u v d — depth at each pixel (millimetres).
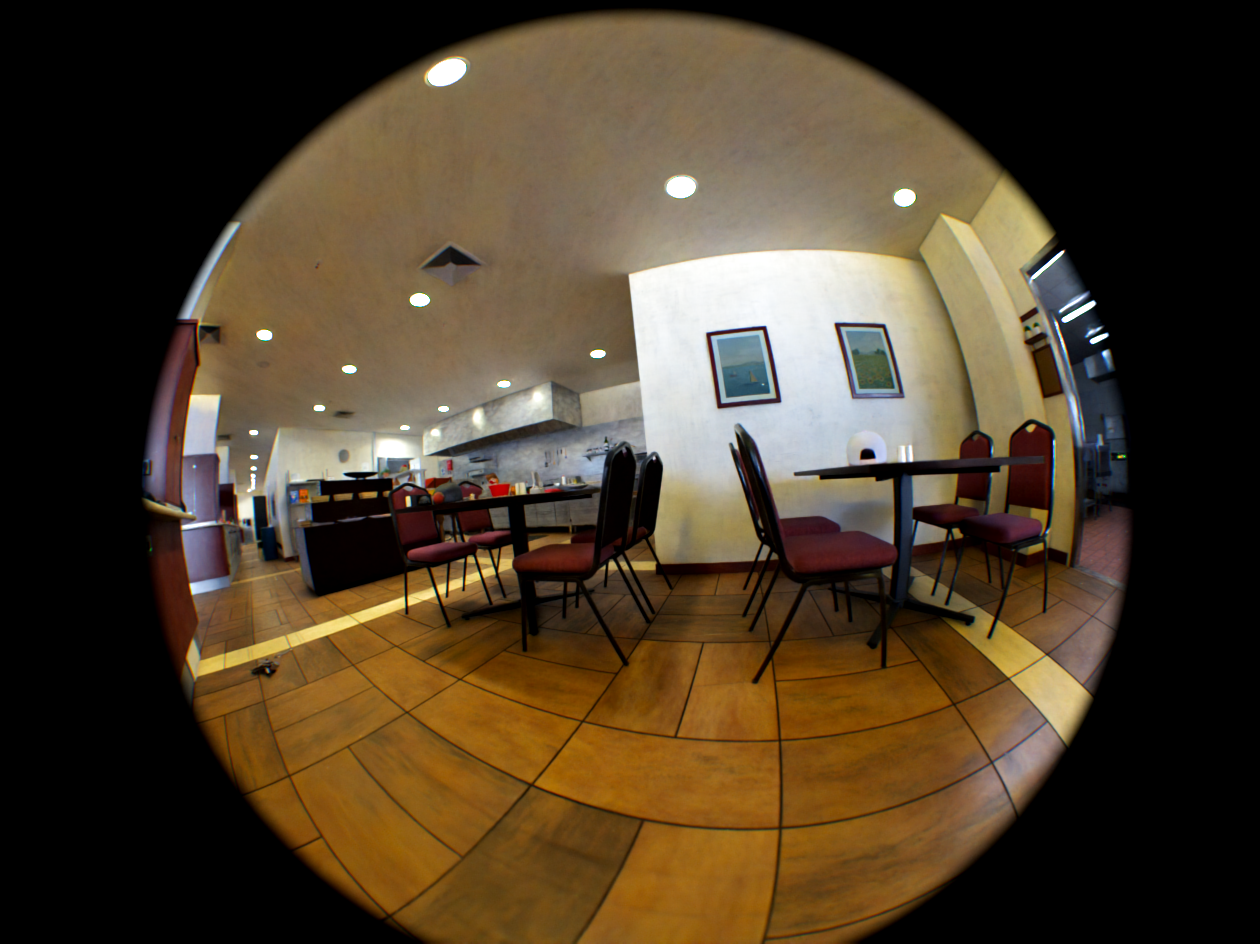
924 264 1391
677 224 1696
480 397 5192
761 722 710
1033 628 394
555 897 184
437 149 562
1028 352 634
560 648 1327
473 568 3074
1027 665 288
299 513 3591
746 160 971
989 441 927
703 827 381
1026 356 656
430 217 1106
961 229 636
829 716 644
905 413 1742
